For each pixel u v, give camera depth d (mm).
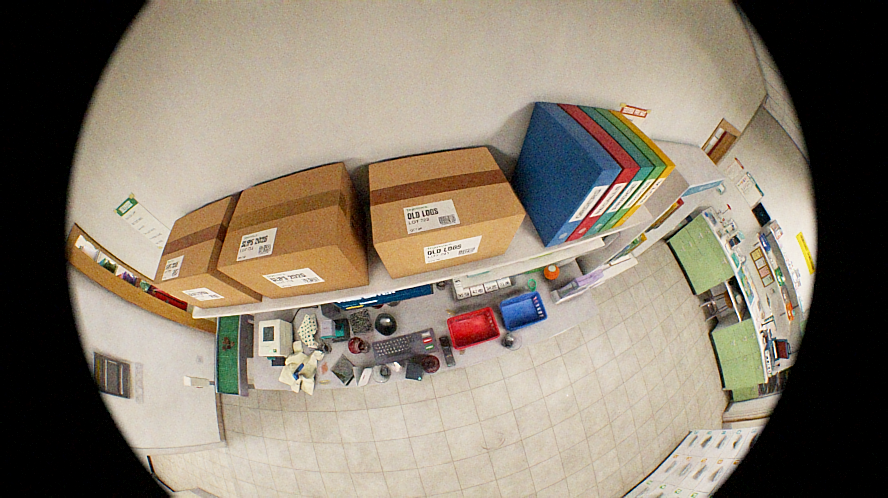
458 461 1325
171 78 167
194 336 1363
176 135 265
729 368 1064
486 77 426
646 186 446
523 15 302
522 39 351
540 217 607
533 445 1365
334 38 283
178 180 351
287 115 377
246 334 1071
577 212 465
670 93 472
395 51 339
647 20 259
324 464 1214
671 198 637
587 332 1931
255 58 249
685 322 1808
